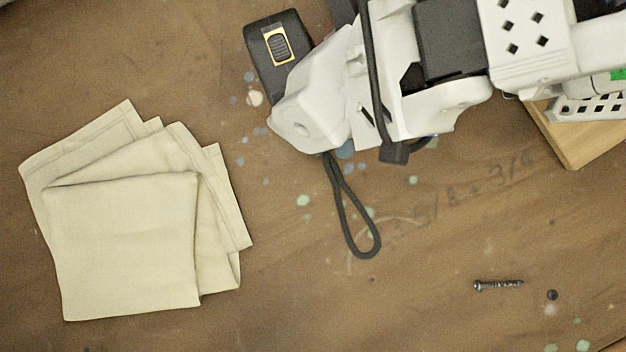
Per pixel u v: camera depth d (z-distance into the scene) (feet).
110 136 1.322
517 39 0.655
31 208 1.327
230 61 1.338
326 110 0.883
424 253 1.321
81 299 1.243
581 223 1.323
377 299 1.318
